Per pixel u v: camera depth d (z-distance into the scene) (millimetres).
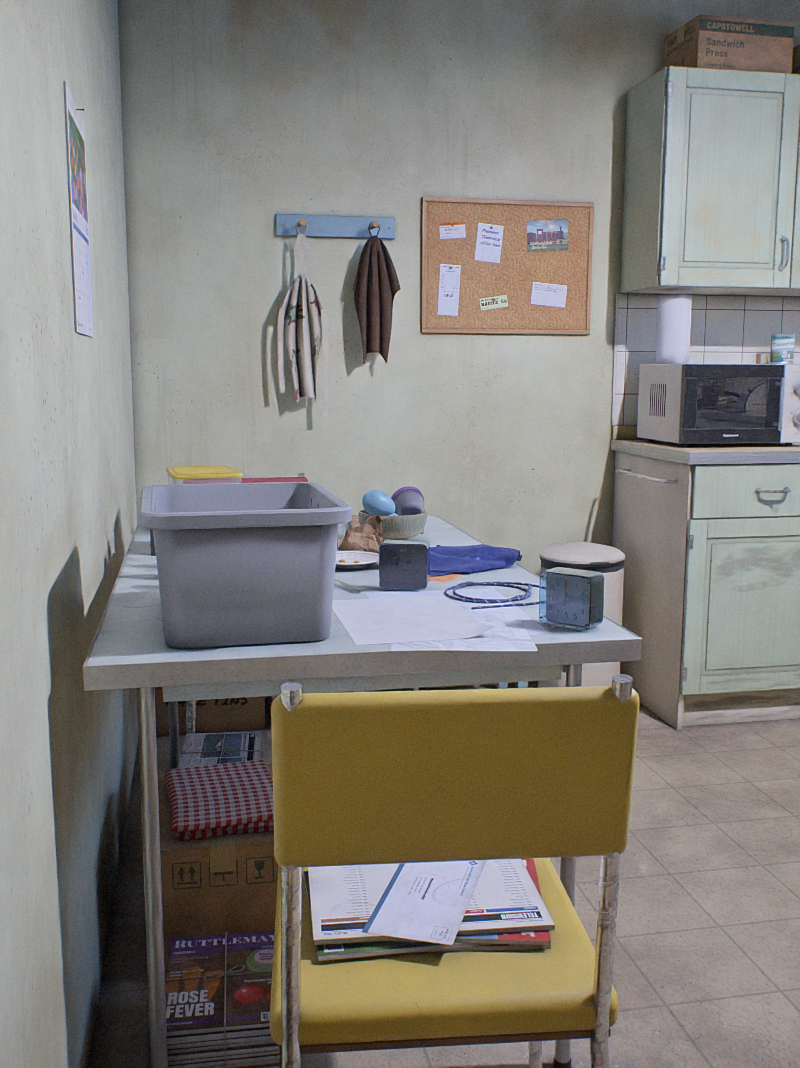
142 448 3419
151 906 1515
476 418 3623
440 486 3636
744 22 3305
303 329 3378
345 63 3356
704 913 2192
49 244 1524
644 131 3413
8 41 1222
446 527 2616
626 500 3650
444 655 1474
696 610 3234
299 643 1498
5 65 1197
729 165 3325
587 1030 1147
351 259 3456
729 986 1932
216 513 1413
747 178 3343
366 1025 1111
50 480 1467
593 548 3450
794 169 3367
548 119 3510
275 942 1253
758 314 3760
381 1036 1116
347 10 3332
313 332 3404
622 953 2040
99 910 1954
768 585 3272
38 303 1400
